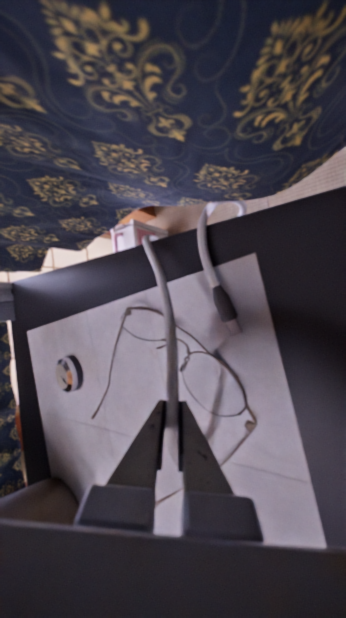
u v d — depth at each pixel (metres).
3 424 0.461
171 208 1.193
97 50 0.051
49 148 0.105
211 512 0.062
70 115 0.077
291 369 0.131
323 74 0.065
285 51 0.055
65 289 0.295
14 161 0.120
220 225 0.152
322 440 0.124
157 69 0.055
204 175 0.112
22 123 0.085
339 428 0.118
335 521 0.123
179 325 0.180
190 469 0.077
